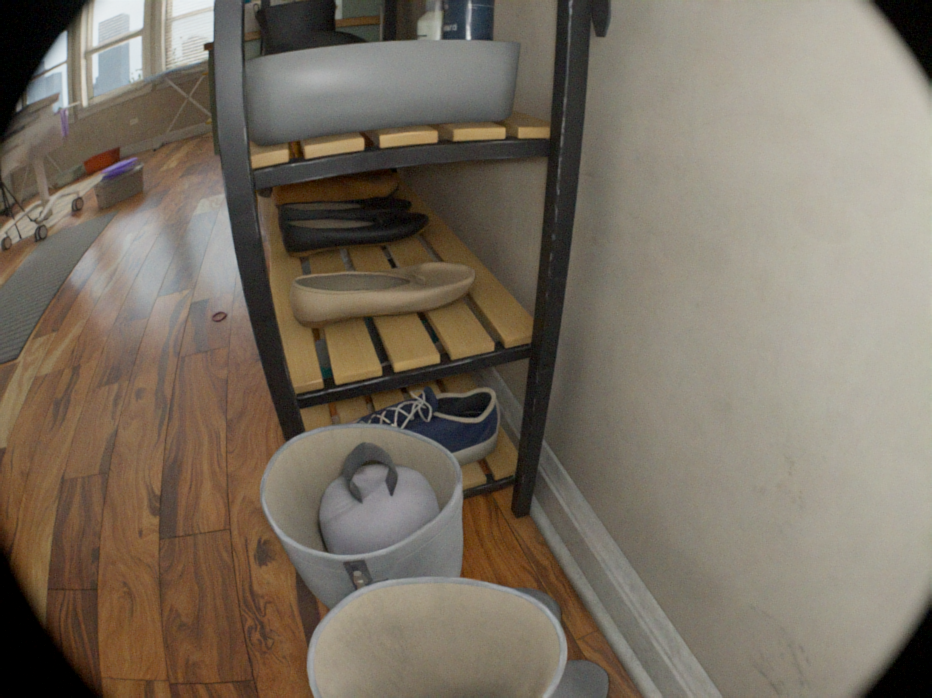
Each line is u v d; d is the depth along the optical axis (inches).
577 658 21.20
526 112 22.01
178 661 17.98
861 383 8.96
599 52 15.60
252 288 14.81
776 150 10.06
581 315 21.74
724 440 14.36
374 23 38.84
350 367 19.85
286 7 19.34
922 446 7.06
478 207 30.50
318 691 7.08
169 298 50.72
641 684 19.07
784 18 7.92
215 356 41.65
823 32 7.02
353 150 14.61
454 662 13.27
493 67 15.59
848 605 8.94
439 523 11.70
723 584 14.74
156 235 68.96
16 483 24.35
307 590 23.95
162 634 19.12
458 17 14.95
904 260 7.15
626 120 15.55
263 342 16.05
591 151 18.07
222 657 19.11
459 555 14.17
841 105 7.55
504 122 17.32
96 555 22.10
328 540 12.07
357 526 11.71
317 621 22.35
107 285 54.14
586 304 21.15
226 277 54.95
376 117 15.27
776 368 11.84
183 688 16.59
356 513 11.90
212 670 18.21
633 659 20.26
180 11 133.55
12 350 39.78
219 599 22.27
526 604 9.77
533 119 18.20
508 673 12.89
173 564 23.48
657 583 19.02
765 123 10.08
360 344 21.21
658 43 12.67
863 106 6.94
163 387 37.42
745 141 10.98
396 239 29.95
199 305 49.34
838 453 9.83
